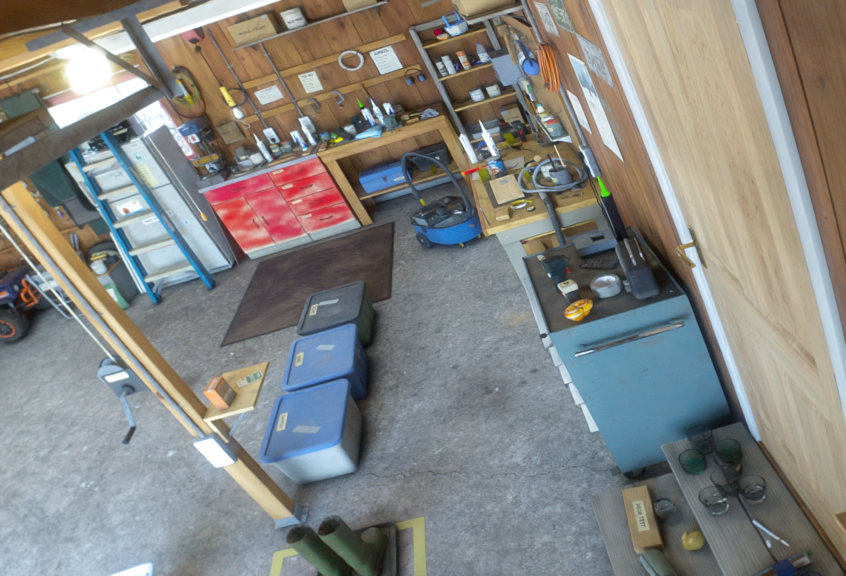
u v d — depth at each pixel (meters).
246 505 3.337
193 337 5.401
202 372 4.805
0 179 1.157
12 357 6.083
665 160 1.859
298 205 6.506
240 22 6.165
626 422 2.631
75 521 3.537
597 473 2.941
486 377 3.842
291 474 3.333
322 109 6.772
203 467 3.733
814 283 1.094
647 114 1.808
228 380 3.068
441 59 6.425
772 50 0.884
